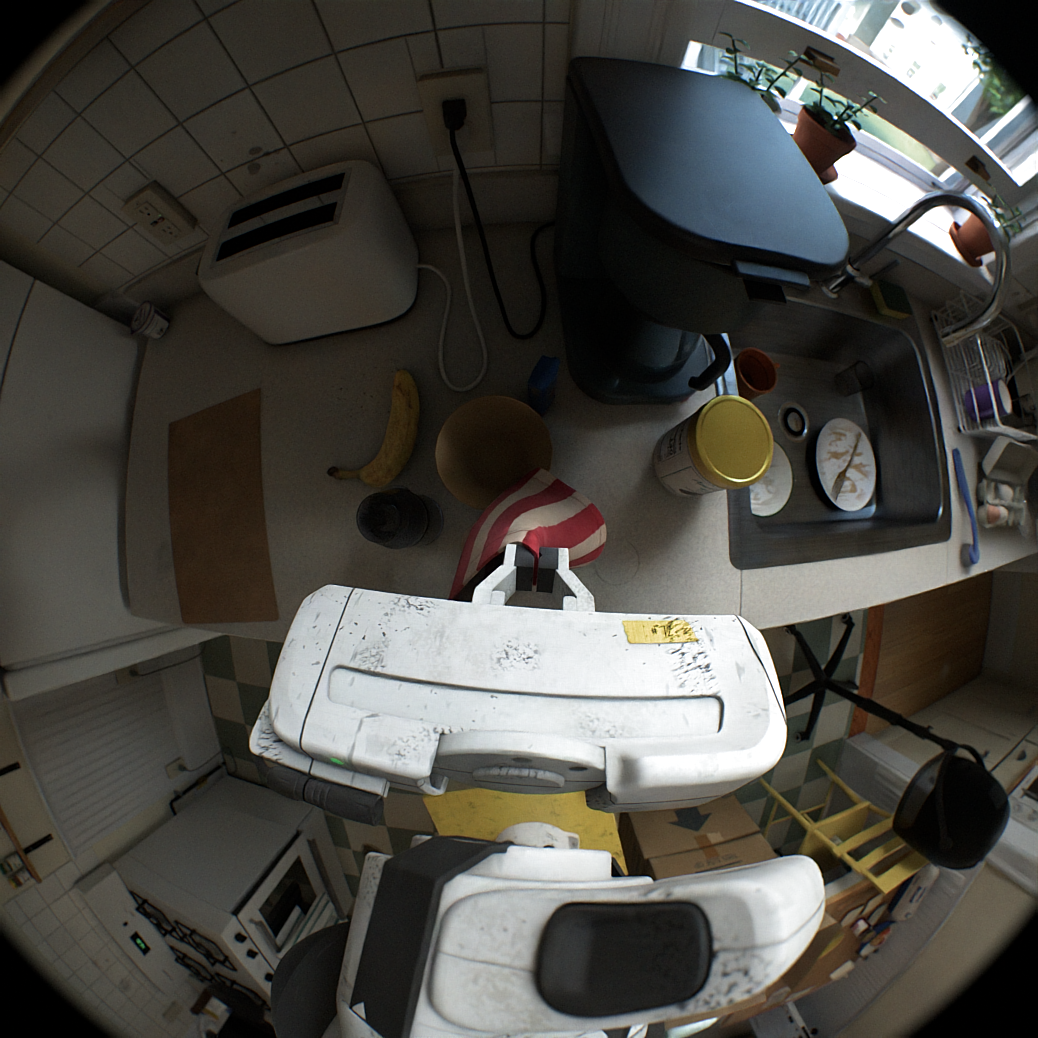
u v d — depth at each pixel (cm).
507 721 11.6
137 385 55.7
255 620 48.5
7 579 25.6
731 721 10.8
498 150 36.4
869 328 49.2
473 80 24.1
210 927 48.4
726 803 109.6
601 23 16.4
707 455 33.8
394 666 12.8
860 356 59.8
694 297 23.3
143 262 39.4
